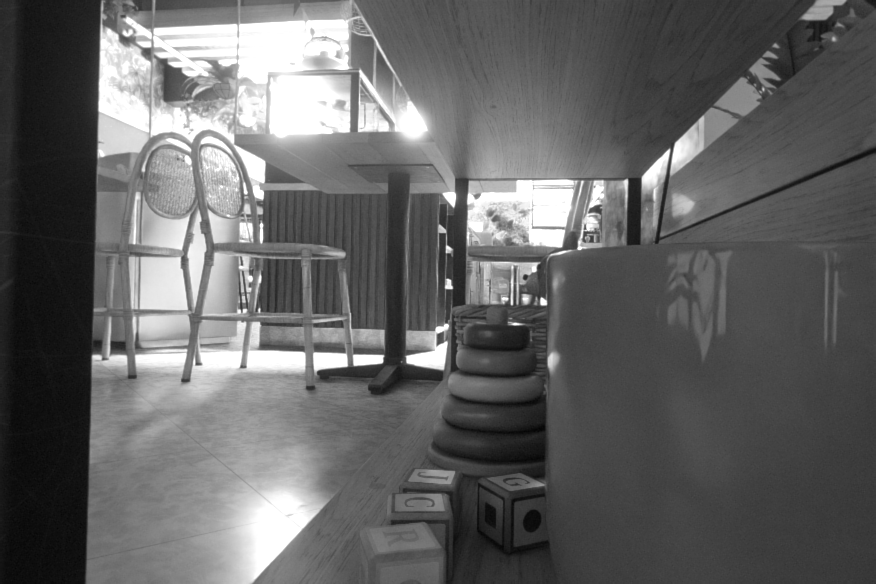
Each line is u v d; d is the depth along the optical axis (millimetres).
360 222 3169
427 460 504
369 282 3157
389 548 251
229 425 1299
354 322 3157
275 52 6513
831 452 165
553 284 237
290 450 1107
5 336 123
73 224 139
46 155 131
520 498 326
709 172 712
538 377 492
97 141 147
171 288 2998
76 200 140
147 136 7481
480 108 677
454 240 1092
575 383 216
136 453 1064
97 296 2910
